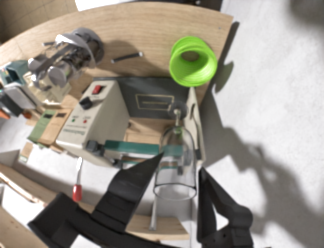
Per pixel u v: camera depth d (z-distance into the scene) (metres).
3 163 0.356
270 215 0.109
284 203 0.094
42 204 0.224
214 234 0.057
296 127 0.103
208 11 0.200
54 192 0.421
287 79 0.117
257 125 0.184
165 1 0.615
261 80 0.174
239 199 0.194
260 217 0.126
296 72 0.100
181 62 0.302
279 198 0.106
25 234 0.198
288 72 0.114
